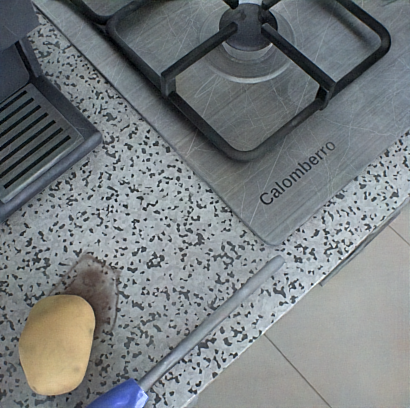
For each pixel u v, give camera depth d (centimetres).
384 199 48.1
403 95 51.5
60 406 41.8
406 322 133.4
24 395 42.2
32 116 48.3
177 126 50.5
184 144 49.8
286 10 55.6
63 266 46.1
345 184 48.2
